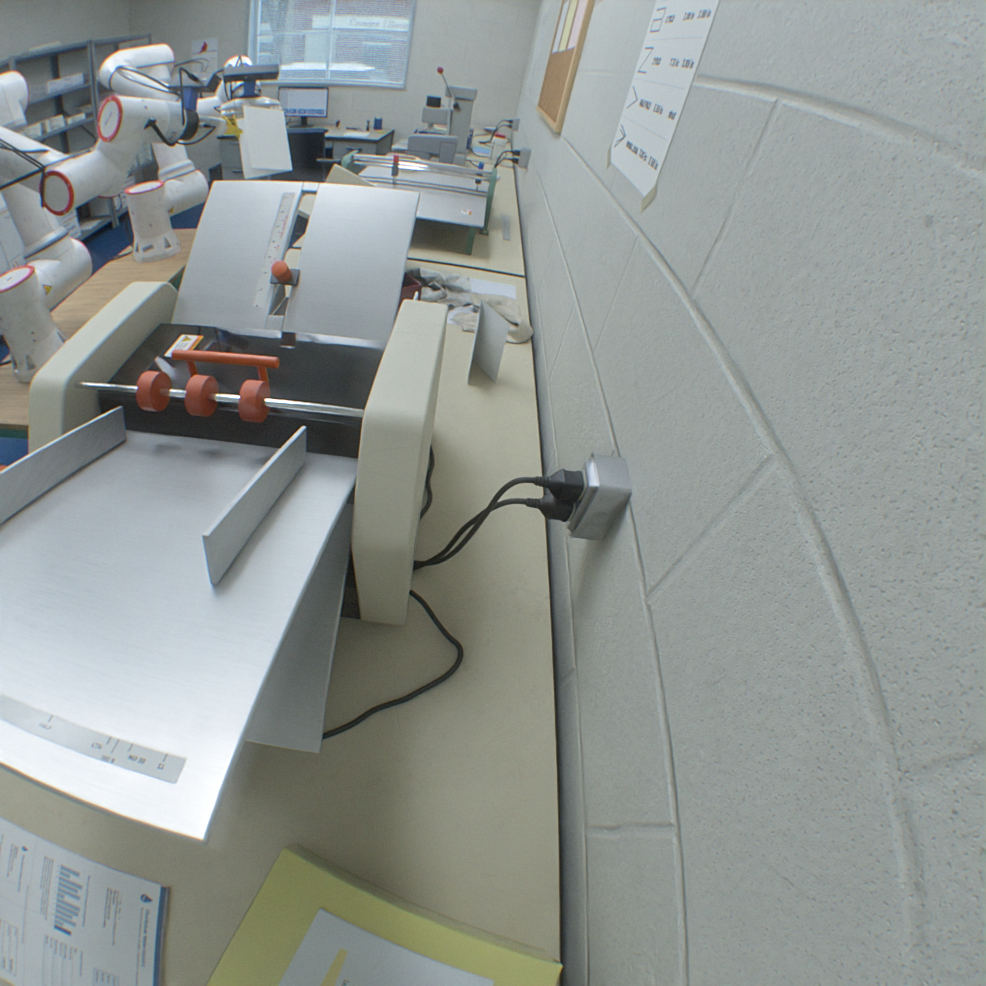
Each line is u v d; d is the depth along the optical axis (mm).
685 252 404
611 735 436
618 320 581
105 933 266
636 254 532
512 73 3293
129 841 350
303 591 289
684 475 381
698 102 366
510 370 1017
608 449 573
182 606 248
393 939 313
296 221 3291
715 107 335
